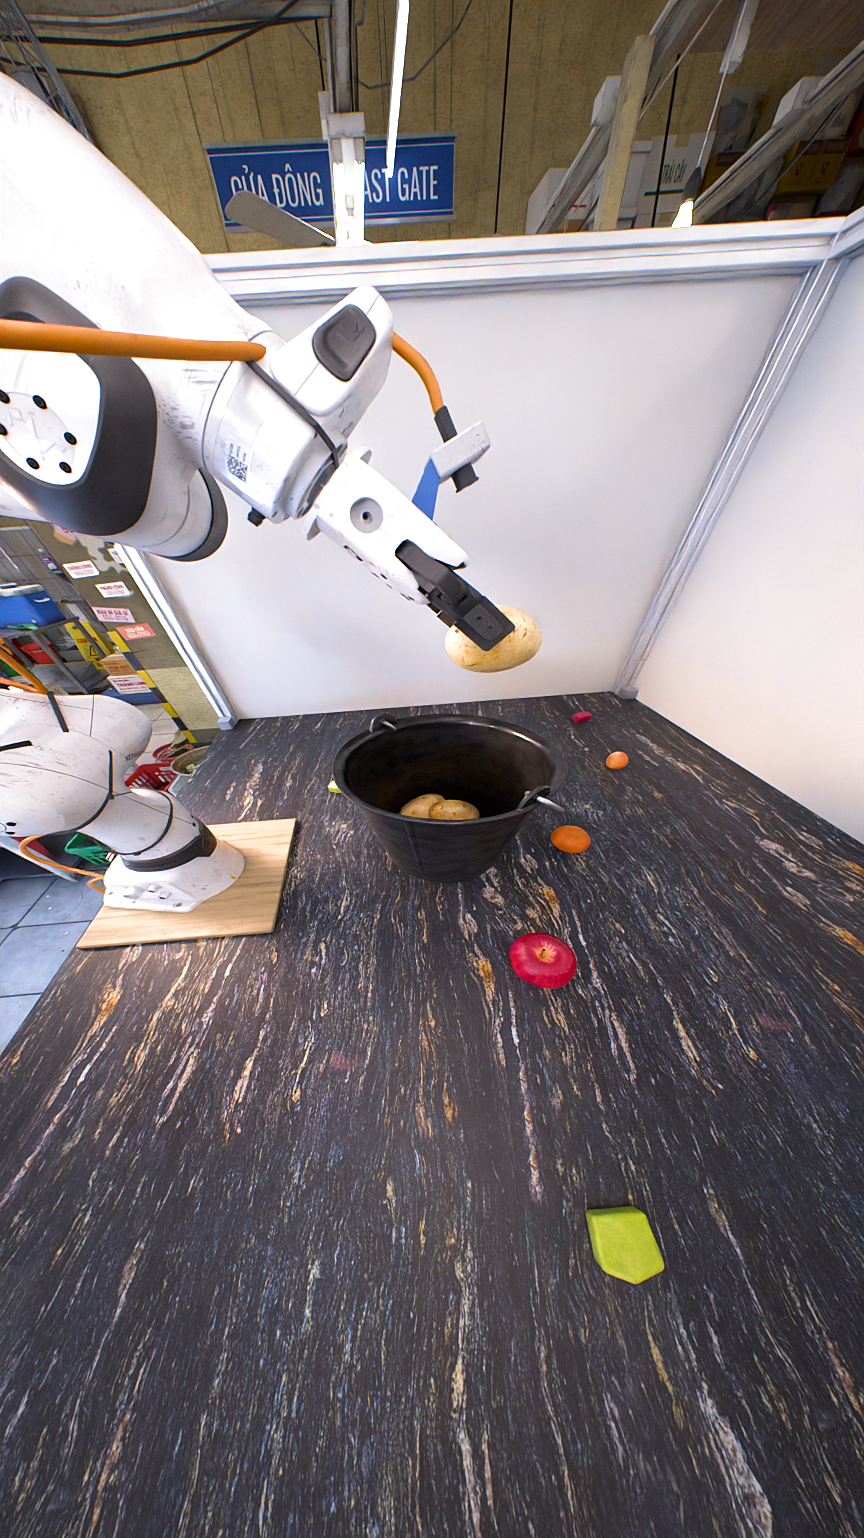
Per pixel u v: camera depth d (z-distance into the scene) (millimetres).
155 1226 321
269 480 217
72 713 392
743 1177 325
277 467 210
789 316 591
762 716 759
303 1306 283
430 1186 331
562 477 745
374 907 574
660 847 641
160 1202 332
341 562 839
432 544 236
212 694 1065
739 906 540
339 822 742
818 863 594
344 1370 261
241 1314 282
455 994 462
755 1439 234
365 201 2025
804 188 2285
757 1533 213
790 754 715
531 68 2064
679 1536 213
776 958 476
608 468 739
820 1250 291
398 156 1932
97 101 2047
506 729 562
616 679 1153
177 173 2224
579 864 620
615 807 732
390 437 680
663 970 472
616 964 482
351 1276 294
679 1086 378
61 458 191
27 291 158
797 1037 406
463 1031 429
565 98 2135
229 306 179
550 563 873
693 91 2147
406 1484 229
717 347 621
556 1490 225
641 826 685
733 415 689
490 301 567
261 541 796
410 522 227
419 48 2002
